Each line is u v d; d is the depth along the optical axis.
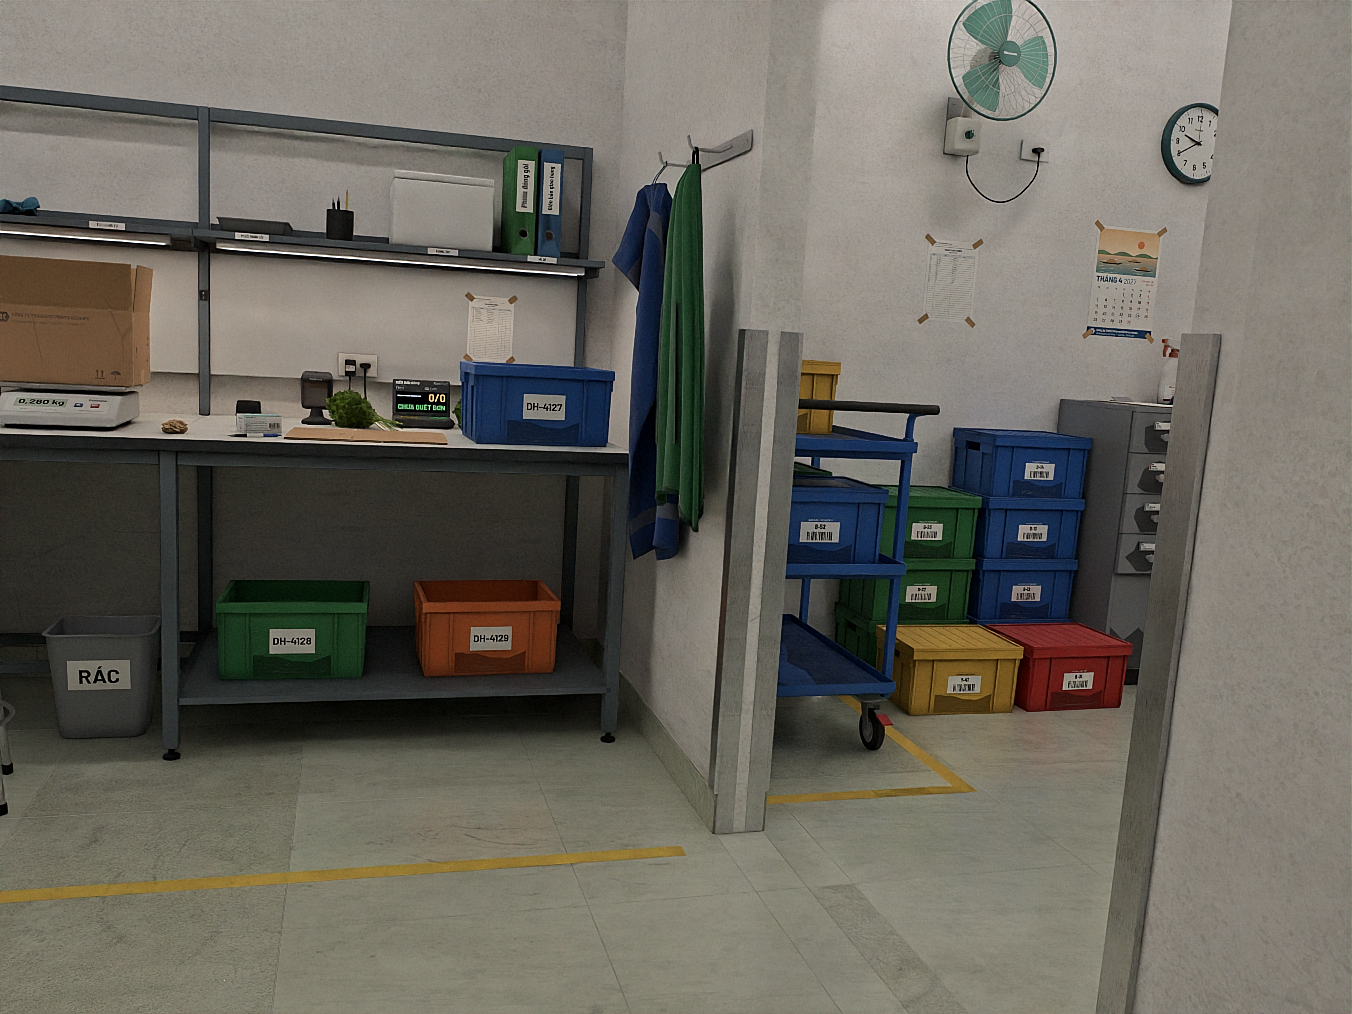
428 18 3.547
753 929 2.264
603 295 3.839
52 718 3.190
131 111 3.315
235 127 3.448
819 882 2.483
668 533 2.904
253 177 3.484
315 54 3.475
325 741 3.143
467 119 3.628
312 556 3.717
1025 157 4.174
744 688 2.657
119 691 3.042
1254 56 1.109
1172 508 1.197
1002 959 2.206
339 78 3.505
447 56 3.580
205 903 2.235
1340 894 0.998
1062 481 4.096
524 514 3.887
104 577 3.554
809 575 3.212
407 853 2.502
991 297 4.238
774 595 2.637
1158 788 1.218
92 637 2.989
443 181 3.367
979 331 4.248
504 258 3.424
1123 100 4.256
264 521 3.658
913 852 2.662
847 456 3.184
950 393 4.257
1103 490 4.118
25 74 3.274
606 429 3.236
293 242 3.255
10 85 3.269
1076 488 4.117
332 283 3.550
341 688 3.078
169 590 2.873
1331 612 1.012
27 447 2.736
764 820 2.729
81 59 3.307
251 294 3.491
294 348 3.550
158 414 3.445
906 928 2.305
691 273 2.561
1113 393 4.452
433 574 3.835
